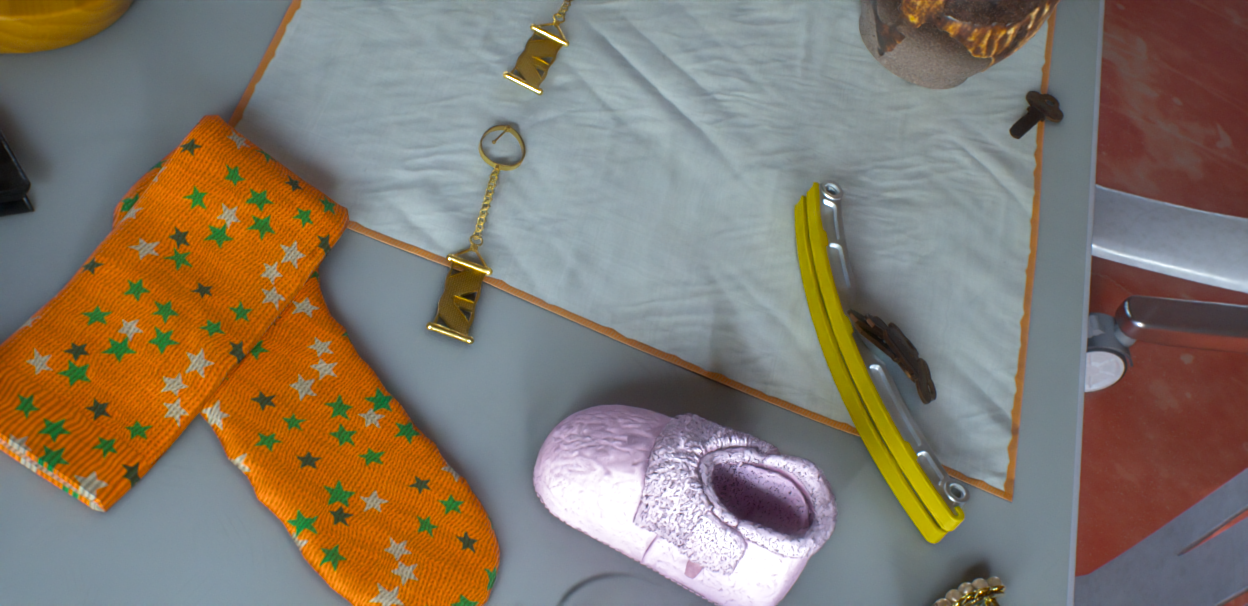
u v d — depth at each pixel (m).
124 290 0.837
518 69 1.024
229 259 0.861
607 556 0.851
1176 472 2.087
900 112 1.115
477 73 1.014
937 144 1.109
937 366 0.996
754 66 1.096
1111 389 2.134
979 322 1.027
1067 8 1.243
